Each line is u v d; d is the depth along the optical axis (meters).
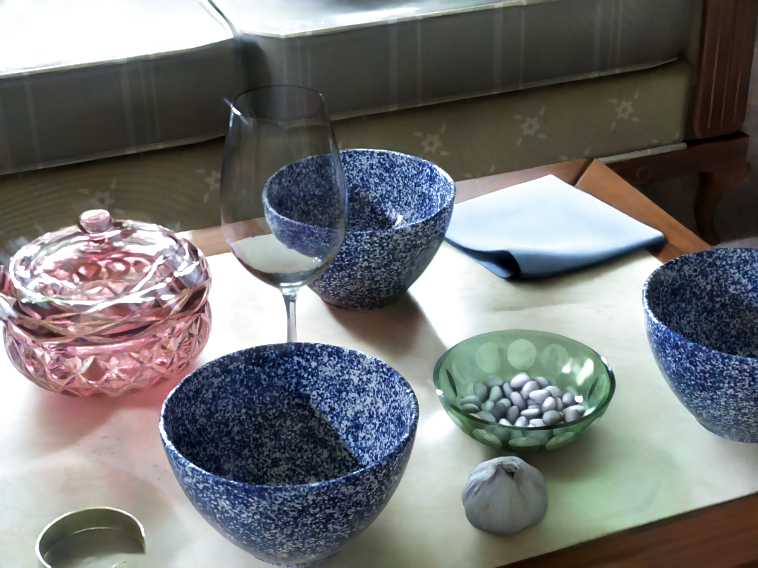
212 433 0.836
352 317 1.052
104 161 1.591
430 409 0.943
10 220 1.574
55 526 0.820
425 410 0.942
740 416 0.862
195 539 0.827
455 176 1.771
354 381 0.847
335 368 0.851
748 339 0.957
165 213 1.643
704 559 0.805
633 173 1.870
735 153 1.920
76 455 0.903
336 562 0.807
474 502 0.812
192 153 1.622
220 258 1.138
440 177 1.070
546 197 1.213
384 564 0.805
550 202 1.206
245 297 1.081
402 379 0.814
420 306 1.065
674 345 0.856
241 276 1.111
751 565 0.803
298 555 0.773
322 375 0.855
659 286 0.929
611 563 0.803
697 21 1.813
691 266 0.947
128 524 0.827
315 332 1.034
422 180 1.091
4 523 0.843
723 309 0.959
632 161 1.860
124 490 0.870
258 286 1.096
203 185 1.644
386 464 0.746
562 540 0.821
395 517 0.842
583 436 0.913
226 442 0.843
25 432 0.927
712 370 0.842
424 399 0.954
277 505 0.730
